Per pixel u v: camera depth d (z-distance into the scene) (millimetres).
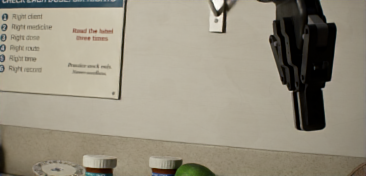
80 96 1405
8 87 1473
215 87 1287
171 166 1167
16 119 1471
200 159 1273
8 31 1476
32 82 1447
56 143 1402
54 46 1425
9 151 1451
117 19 1366
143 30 1350
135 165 1327
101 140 1359
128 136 1359
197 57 1303
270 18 1246
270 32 1246
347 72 1187
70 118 1414
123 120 1364
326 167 1178
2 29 1483
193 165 1143
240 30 1269
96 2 1386
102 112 1383
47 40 1433
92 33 1389
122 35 1362
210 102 1290
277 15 709
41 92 1437
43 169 1204
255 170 1230
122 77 1367
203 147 1271
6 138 1455
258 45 1255
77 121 1407
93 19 1388
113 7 1370
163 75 1330
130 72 1359
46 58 1433
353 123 1181
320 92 665
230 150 1250
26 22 1457
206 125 1293
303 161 1195
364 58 1176
